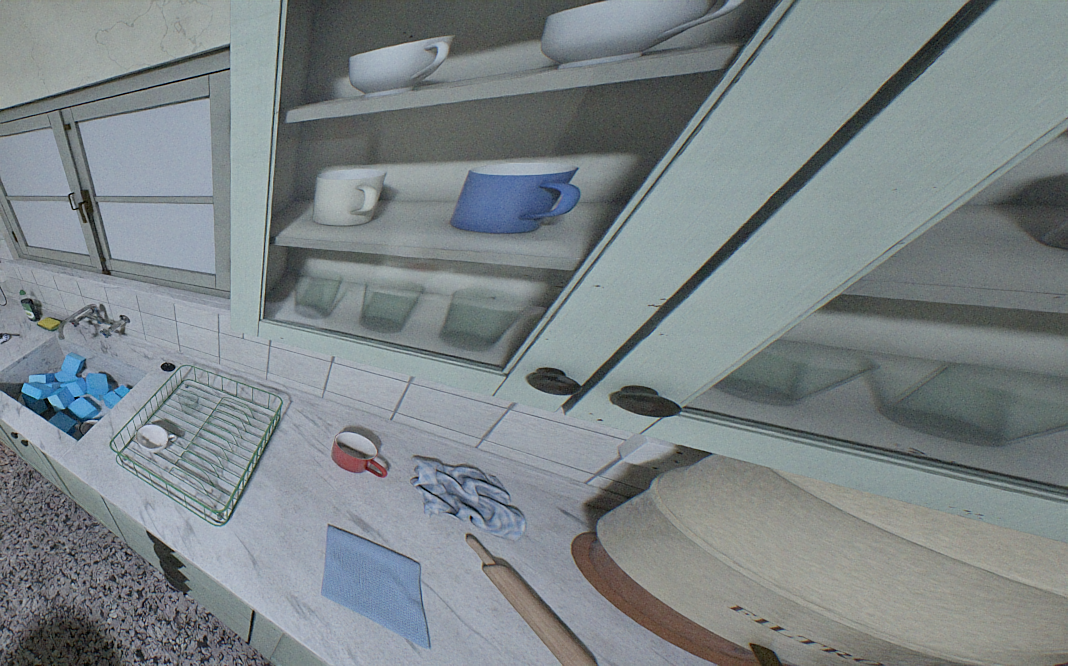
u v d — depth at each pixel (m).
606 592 0.575
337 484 0.807
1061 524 0.249
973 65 0.184
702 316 0.292
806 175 0.232
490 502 0.709
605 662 0.516
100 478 0.912
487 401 0.714
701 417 0.332
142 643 1.115
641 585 0.518
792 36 0.207
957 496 0.269
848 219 0.229
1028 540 0.296
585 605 0.572
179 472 0.893
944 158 0.202
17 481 1.716
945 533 0.312
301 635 0.590
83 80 0.850
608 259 0.305
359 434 0.914
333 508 0.762
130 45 0.730
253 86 0.391
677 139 0.252
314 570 0.668
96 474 0.924
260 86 0.387
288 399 1.050
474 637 0.558
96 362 1.503
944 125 0.197
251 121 0.414
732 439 0.326
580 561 0.615
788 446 0.307
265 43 0.361
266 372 1.067
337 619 0.602
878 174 0.215
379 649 0.562
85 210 1.155
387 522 0.722
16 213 1.491
